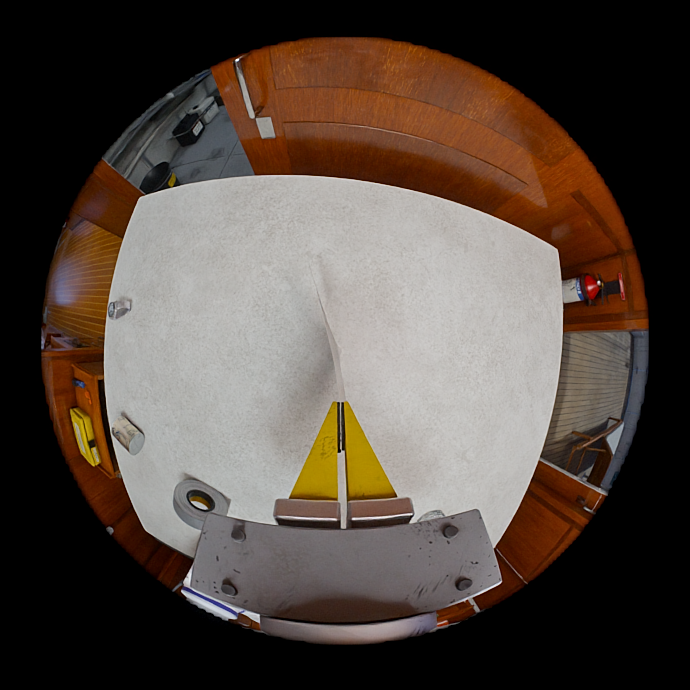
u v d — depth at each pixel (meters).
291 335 0.510
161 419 0.491
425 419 0.525
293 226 0.511
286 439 0.509
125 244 0.482
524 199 0.484
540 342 0.544
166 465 0.490
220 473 0.499
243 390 0.505
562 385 1.332
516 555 0.638
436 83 0.207
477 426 0.532
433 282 0.526
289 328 0.510
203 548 0.054
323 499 0.096
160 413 0.491
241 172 1.216
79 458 0.404
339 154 0.505
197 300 0.499
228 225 0.503
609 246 0.429
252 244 0.506
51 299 1.039
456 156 0.423
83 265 1.123
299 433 0.511
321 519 0.083
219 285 0.502
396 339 0.521
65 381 0.435
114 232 0.924
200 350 0.499
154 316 0.492
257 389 0.506
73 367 0.491
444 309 0.527
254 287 0.506
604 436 1.057
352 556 0.063
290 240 0.510
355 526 0.084
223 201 0.501
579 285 0.673
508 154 0.341
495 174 0.434
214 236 0.501
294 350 0.511
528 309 0.542
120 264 0.482
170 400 0.494
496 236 0.537
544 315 0.545
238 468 0.502
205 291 0.500
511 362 0.537
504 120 0.234
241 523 0.071
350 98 0.302
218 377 0.502
